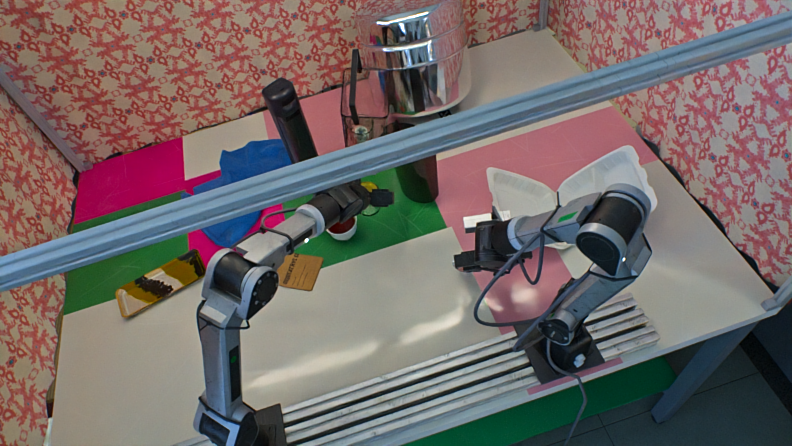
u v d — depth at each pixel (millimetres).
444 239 1248
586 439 1670
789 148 913
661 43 1171
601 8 1348
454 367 1037
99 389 1150
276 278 794
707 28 1009
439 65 1309
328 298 1200
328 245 1288
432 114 1440
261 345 1155
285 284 1234
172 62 1442
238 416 847
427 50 1279
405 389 1019
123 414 1107
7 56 1303
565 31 1558
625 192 674
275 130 1567
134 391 1135
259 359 1136
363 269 1232
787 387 1668
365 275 1221
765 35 432
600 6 1351
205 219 420
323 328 1157
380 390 1025
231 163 1484
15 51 1296
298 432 1006
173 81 1484
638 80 438
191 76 1487
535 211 1242
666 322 1050
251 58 1499
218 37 1423
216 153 1547
